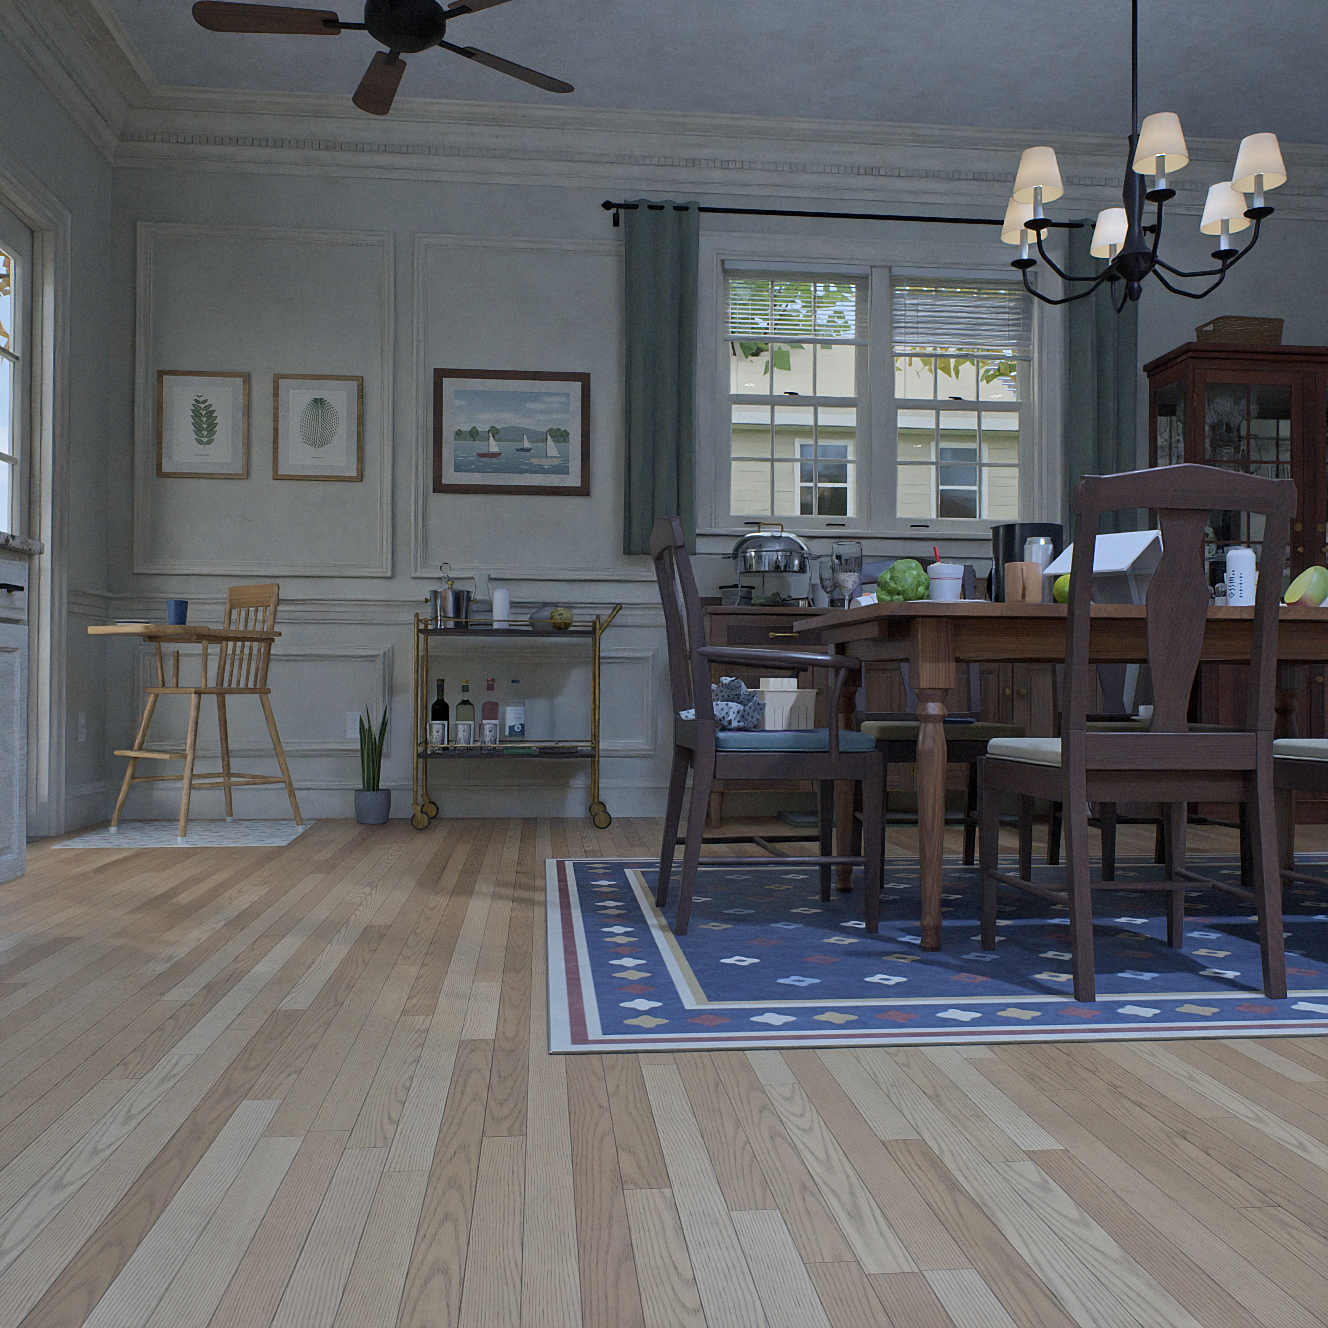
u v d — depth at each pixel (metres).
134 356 5.383
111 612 5.352
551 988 2.416
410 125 5.408
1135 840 4.813
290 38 4.755
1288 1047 2.069
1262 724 2.415
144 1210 1.409
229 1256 1.297
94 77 4.943
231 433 5.406
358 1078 1.880
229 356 5.423
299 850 4.397
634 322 5.518
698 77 5.044
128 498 5.374
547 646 5.537
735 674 5.107
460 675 5.505
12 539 2.864
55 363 4.778
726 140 5.544
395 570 5.482
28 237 4.707
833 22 4.618
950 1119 1.718
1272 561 2.382
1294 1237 1.356
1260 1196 1.465
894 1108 1.761
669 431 5.498
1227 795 2.455
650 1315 1.181
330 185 5.473
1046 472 5.764
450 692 5.500
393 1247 1.320
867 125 5.448
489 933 2.967
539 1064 1.954
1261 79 5.034
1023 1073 1.923
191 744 4.640
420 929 3.011
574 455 5.551
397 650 5.479
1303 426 5.501
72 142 4.935
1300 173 5.820
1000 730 3.637
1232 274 5.880
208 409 5.397
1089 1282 1.251
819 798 3.395
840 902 3.382
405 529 5.489
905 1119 1.717
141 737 4.877
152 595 5.339
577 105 5.295
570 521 5.560
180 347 5.403
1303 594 3.078
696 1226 1.375
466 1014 2.245
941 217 5.646
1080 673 2.378
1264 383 5.483
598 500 5.574
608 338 5.586
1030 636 2.798
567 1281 1.247
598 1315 1.181
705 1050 2.025
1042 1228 1.375
